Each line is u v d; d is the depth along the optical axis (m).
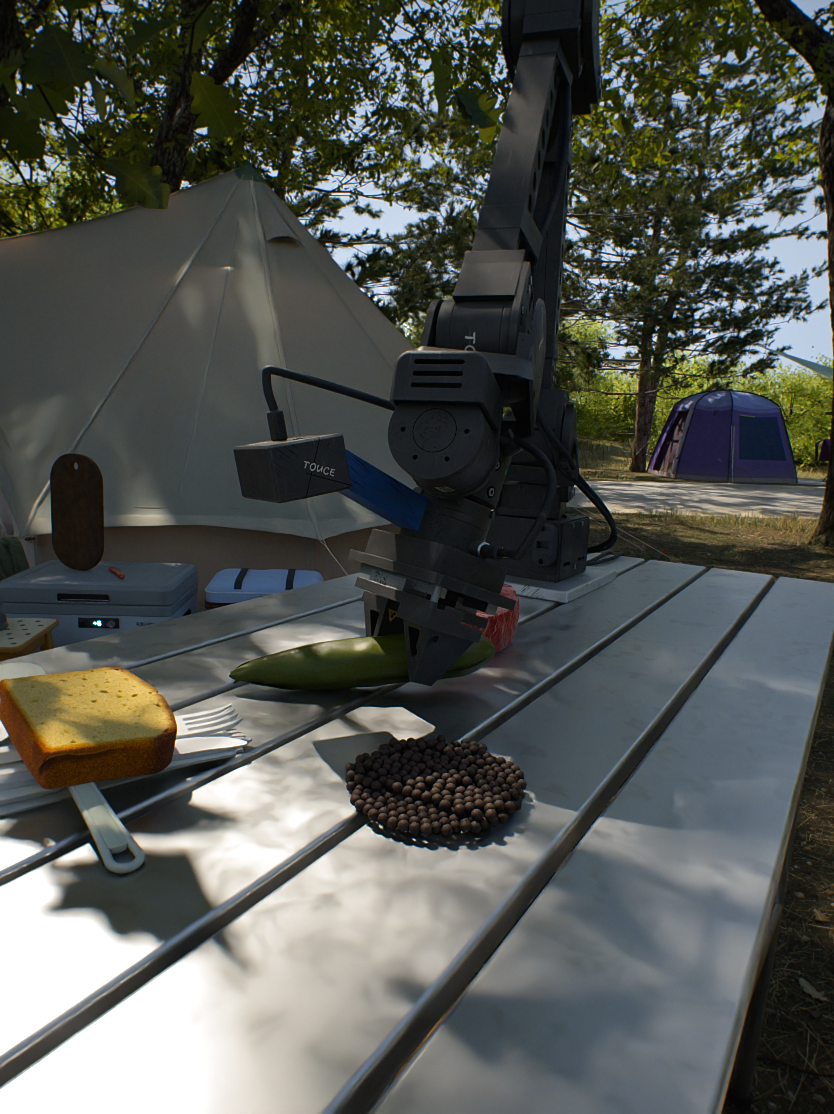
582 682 0.511
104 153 8.755
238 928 0.250
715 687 0.509
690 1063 0.201
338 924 0.255
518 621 0.671
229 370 3.453
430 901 0.269
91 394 3.186
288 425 3.261
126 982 0.227
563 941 0.250
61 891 0.266
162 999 0.218
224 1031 0.207
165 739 0.336
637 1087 0.193
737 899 0.275
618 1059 0.202
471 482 0.433
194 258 3.880
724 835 0.319
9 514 2.942
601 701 0.476
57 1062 0.194
